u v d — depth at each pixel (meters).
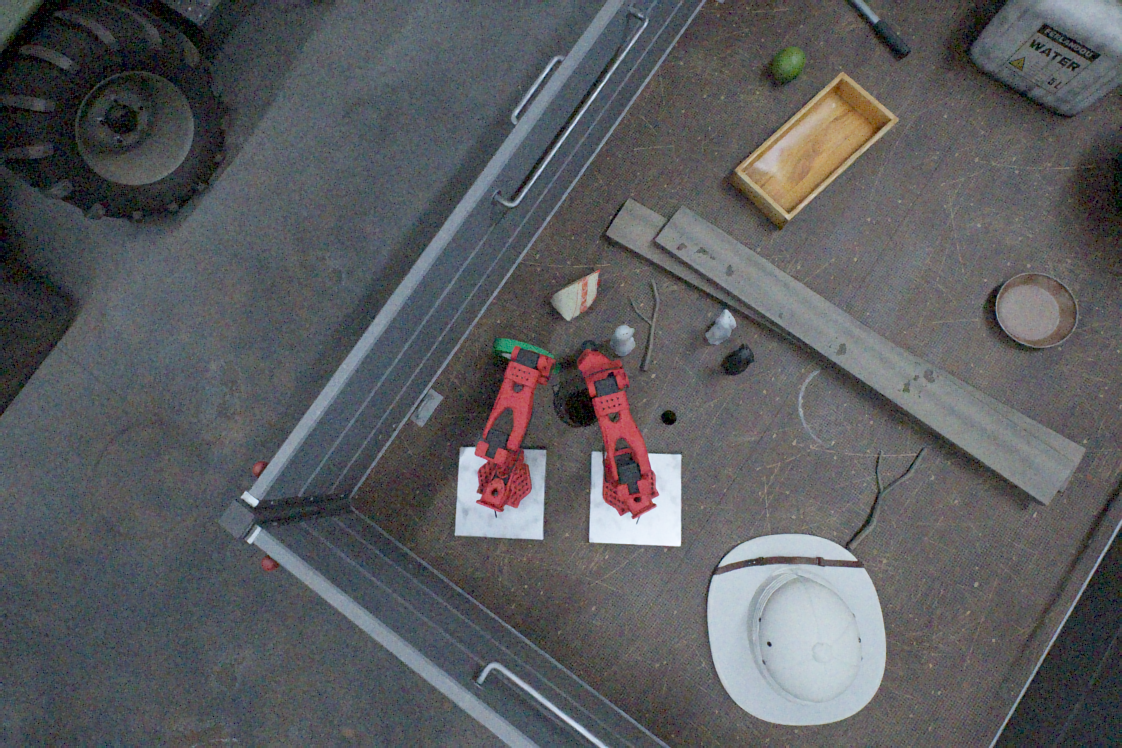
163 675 1.670
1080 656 0.952
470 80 1.885
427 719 1.594
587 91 1.007
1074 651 0.967
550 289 1.182
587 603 1.083
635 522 1.083
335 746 1.603
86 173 1.545
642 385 1.137
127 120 1.617
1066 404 1.070
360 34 1.944
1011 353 1.092
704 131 1.208
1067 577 1.026
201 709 1.647
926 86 1.185
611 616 1.076
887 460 1.080
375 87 1.909
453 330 1.113
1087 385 1.072
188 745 1.634
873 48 1.207
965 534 1.050
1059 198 1.129
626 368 1.145
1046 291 1.099
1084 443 1.057
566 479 1.121
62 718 1.674
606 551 1.095
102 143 1.633
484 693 0.796
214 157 1.838
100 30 1.384
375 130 1.884
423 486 1.141
